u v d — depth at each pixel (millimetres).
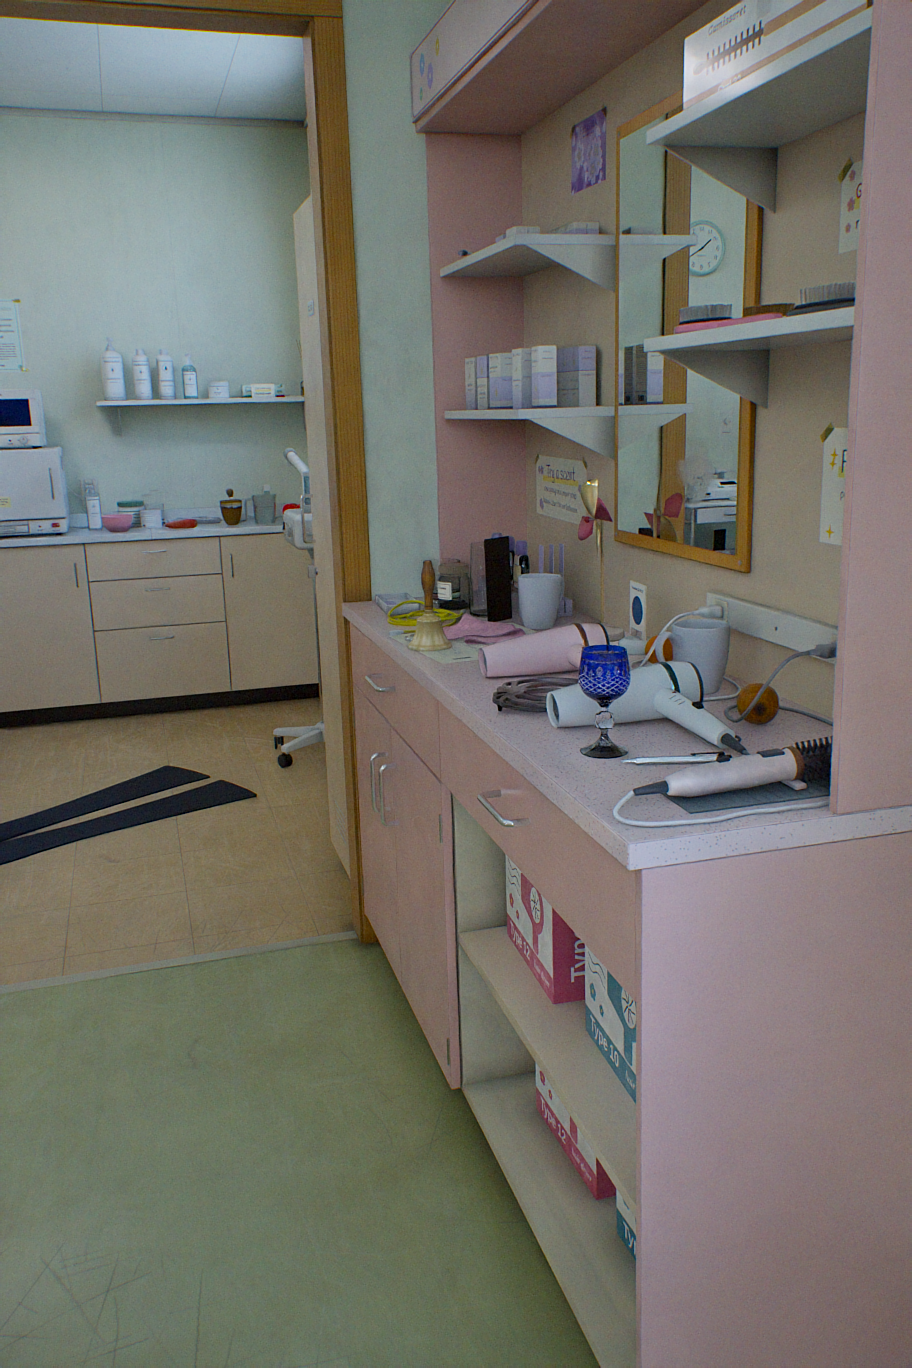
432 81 2284
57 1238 1867
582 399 2209
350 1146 2066
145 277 5055
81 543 5205
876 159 1065
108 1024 2505
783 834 1196
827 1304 1352
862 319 1096
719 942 1204
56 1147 2095
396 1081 2257
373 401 2567
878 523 1148
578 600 2435
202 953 2816
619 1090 1533
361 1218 1884
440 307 2545
